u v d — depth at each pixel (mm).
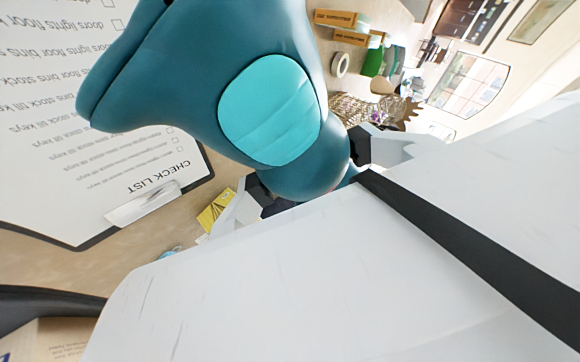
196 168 255
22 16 81
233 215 74
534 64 3334
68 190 142
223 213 74
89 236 180
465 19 3518
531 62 3353
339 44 346
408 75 1582
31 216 127
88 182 154
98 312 299
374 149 76
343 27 238
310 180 64
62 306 221
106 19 104
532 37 3159
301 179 63
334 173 67
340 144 64
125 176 181
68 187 141
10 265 133
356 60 440
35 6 82
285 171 62
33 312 202
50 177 126
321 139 60
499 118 4220
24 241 133
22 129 100
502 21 3348
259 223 51
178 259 53
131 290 51
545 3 2863
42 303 196
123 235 221
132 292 50
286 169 62
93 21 100
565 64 2719
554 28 2931
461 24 3615
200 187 289
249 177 89
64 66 101
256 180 84
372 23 389
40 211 131
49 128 111
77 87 113
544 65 3230
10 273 136
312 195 72
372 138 72
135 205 204
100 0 97
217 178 309
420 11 984
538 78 3327
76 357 219
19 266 138
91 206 167
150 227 251
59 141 120
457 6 3486
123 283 55
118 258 232
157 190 220
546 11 2896
